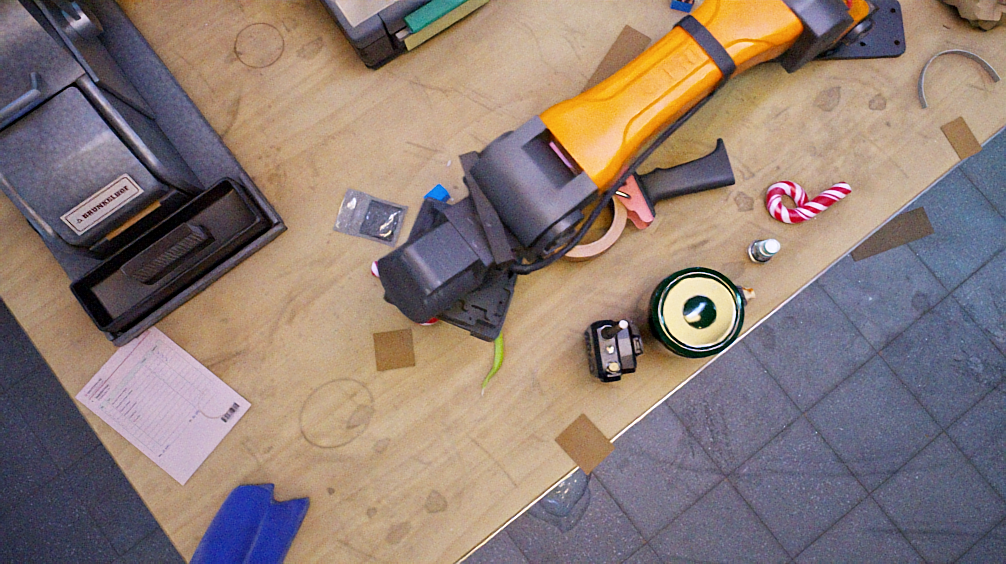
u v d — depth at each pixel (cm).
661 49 62.6
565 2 106.5
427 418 97.0
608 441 97.0
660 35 106.1
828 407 184.9
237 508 92.4
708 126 104.1
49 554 175.1
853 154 104.0
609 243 95.6
